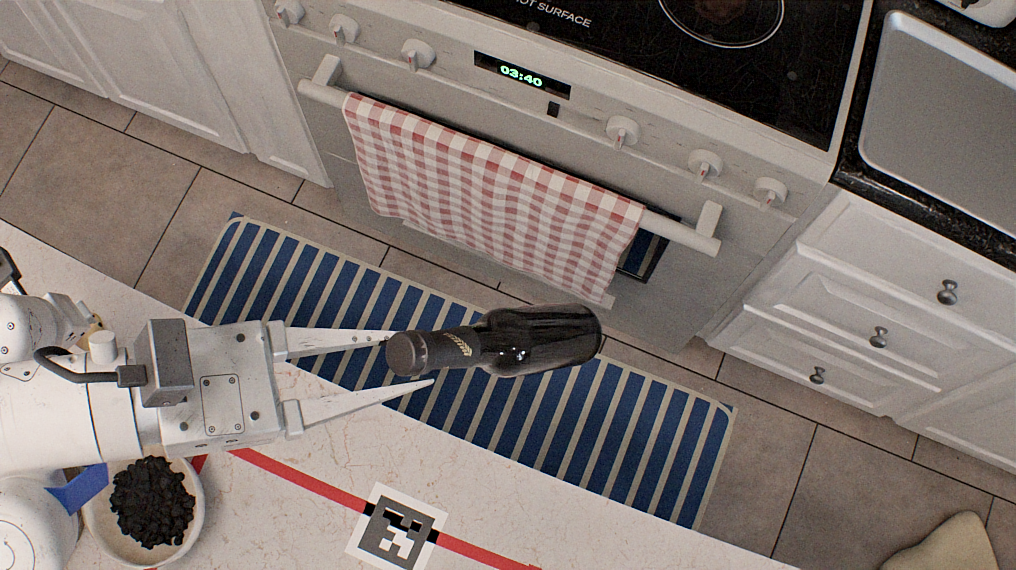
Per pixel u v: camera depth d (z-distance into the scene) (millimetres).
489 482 989
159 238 1845
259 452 995
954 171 904
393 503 979
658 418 1722
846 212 990
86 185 1888
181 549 895
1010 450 1443
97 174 1897
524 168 1077
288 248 1833
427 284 1816
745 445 1709
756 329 1479
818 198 1030
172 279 1813
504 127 1123
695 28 957
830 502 1668
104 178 1894
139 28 1371
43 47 1671
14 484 455
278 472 988
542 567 956
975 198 893
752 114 920
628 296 1504
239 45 1283
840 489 1677
